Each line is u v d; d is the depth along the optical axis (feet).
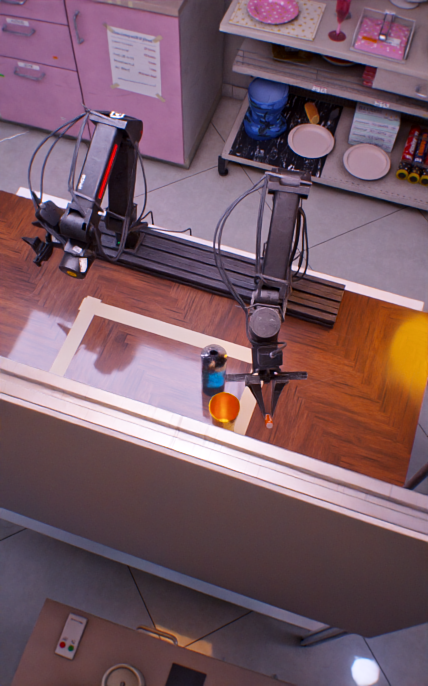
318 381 5.433
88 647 4.387
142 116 9.202
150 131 9.411
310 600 3.872
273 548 2.952
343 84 8.482
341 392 5.390
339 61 8.509
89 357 5.511
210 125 10.592
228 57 10.233
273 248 4.471
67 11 7.993
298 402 5.345
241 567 3.664
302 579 3.371
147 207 9.818
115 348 5.552
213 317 5.702
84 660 4.347
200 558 3.865
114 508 3.400
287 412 5.304
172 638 4.738
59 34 8.363
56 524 4.683
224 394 4.874
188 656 4.371
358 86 8.470
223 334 5.626
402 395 5.384
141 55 8.264
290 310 5.620
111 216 5.421
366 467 5.102
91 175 4.656
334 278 5.912
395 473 5.083
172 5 7.451
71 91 9.213
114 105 9.189
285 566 3.220
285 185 4.566
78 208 4.629
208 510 2.735
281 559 3.105
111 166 4.747
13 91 9.577
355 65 8.655
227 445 2.255
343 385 5.419
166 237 5.925
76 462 2.779
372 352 5.562
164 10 7.482
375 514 2.139
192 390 5.383
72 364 5.479
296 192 4.377
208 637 7.126
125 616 7.215
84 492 3.295
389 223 9.730
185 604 7.281
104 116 4.623
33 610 7.226
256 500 2.350
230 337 5.613
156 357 5.518
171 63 8.229
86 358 5.506
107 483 2.934
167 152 9.678
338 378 5.448
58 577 7.395
